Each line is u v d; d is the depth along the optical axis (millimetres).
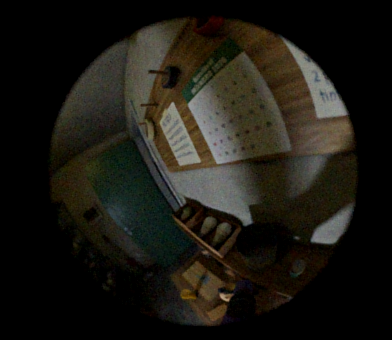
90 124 660
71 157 756
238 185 264
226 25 58
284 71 69
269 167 177
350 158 53
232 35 70
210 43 97
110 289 474
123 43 199
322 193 108
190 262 593
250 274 180
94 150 1051
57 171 597
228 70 117
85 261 562
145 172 1346
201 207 503
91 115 573
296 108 87
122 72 421
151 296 747
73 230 664
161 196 1465
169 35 124
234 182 270
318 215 122
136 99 484
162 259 1303
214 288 349
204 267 508
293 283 95
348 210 63
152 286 935
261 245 247
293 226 181
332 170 85
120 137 1317
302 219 156
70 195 744
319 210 119
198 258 609
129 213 1142
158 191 1444
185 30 91
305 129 91
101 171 956
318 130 77
